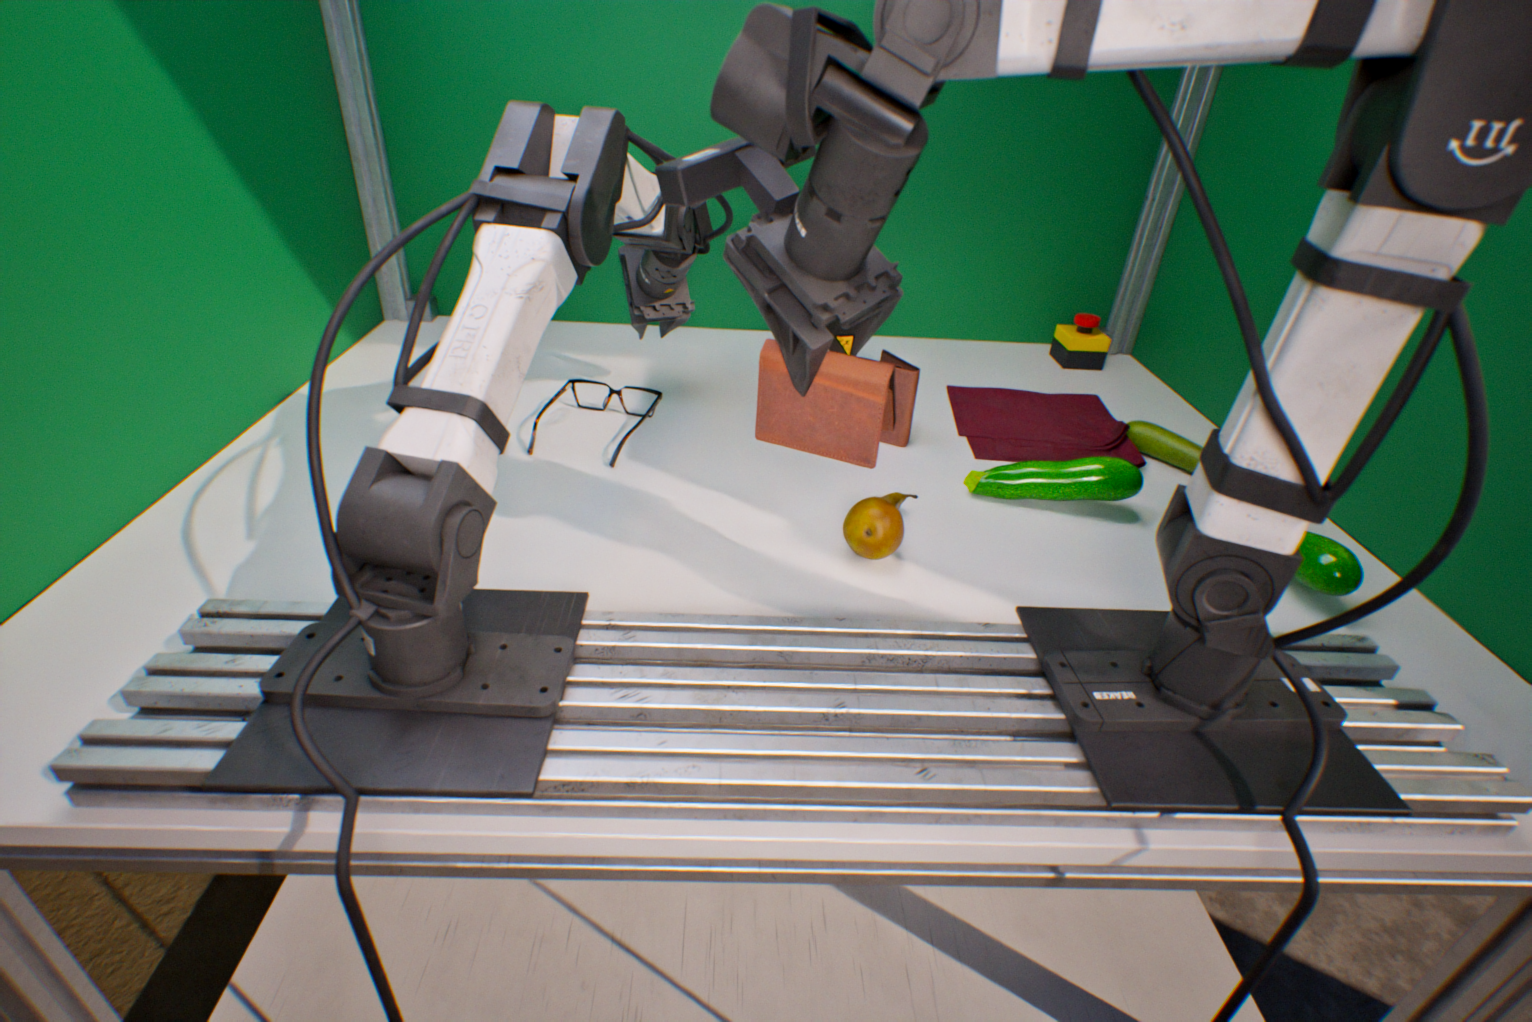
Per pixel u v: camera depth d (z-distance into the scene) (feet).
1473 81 1.073
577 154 1.898
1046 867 1.785
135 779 1.559
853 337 1.900
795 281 1.660
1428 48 1.075
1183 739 1.730
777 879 1.759
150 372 2.557
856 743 1.695
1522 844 1.719
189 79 2.687
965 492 2.952
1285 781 1.643
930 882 1.775
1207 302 3.732
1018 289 4.350
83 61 2.251
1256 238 3.398
